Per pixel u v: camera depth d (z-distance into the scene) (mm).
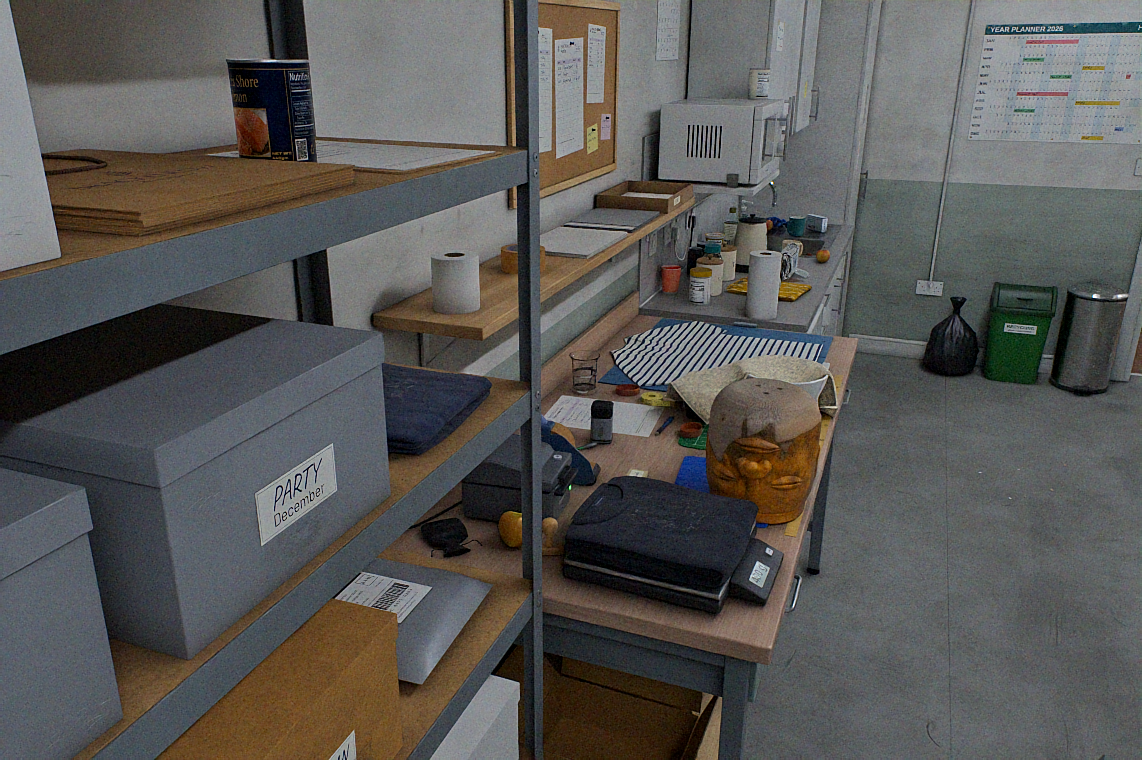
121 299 643
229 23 1275
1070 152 5002
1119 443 4451
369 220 918
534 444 1419
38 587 627
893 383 5218
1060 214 5114
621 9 2795
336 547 951
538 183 1302
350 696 1036
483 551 1776
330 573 934
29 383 842
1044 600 3198
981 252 5321
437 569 1494
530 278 1320
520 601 1480
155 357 912
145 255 658
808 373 2340
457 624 1382
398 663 1285
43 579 630
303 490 898
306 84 988
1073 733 2591
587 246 2223
